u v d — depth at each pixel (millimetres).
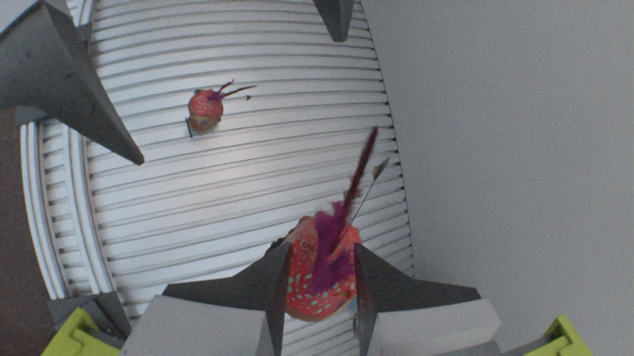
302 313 131
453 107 486
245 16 507
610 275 202
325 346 559
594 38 182
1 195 596
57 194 329
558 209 308
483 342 59
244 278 87
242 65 504
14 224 635
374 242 625
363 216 614
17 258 624
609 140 204
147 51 416
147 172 421
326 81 600
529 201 363
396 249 655
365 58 651
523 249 379
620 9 120
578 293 259
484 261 468
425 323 61
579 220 269
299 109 568
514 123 368
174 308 64
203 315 63
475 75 417
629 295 159
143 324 55
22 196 674
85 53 55
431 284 80
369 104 650
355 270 118
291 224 538
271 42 535
